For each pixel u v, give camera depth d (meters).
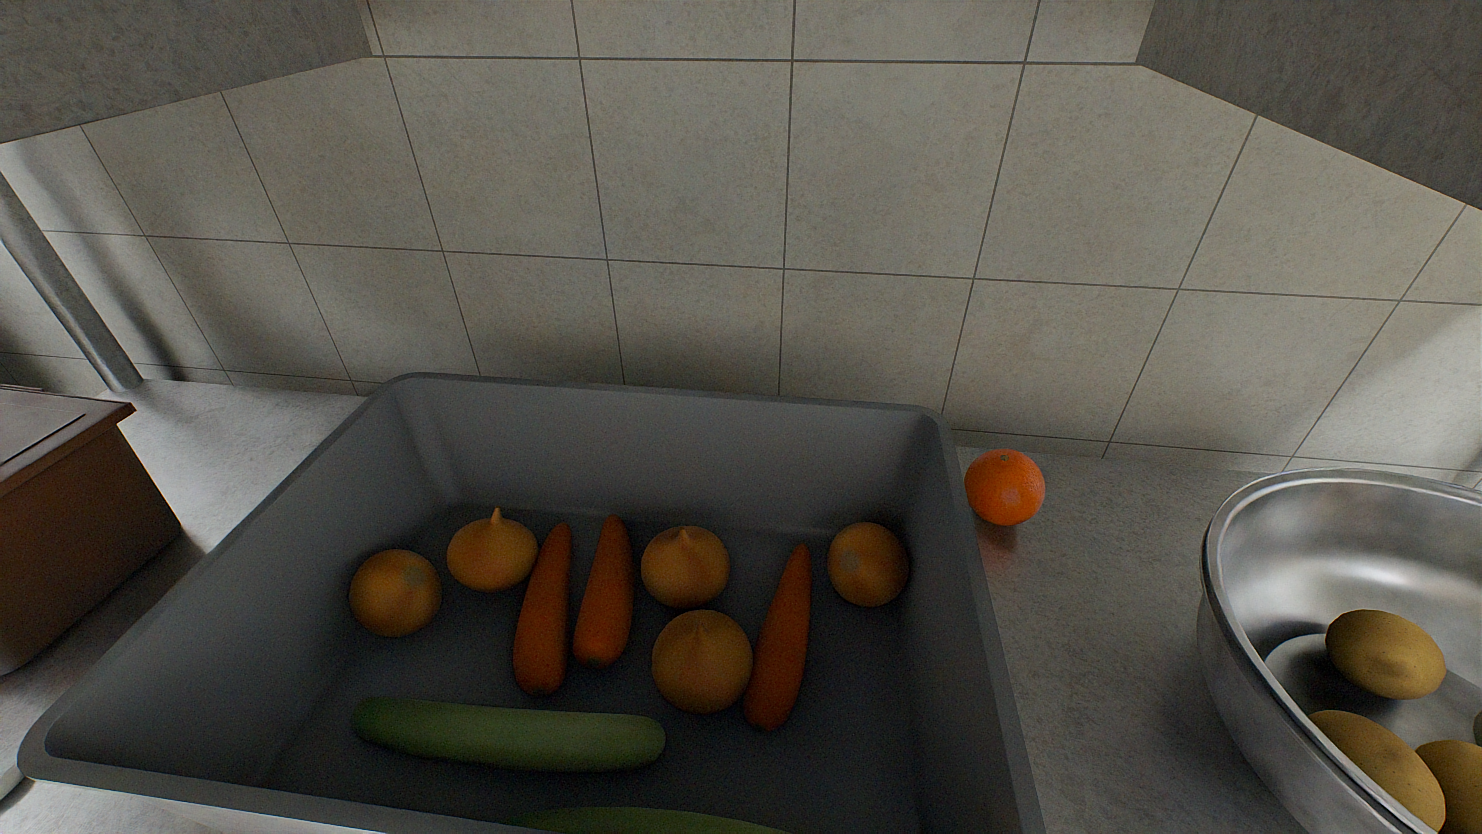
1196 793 0.444
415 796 0.446
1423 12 0.239
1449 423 0.678
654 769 0.458
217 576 0.432
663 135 0.621
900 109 0.576
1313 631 0.531
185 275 0.813
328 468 0.526
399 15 0.592
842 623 0.555
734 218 0.660
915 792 0.441
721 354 0.763
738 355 0.761
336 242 0.750
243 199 0.734
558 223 0.693
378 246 0.745
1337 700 0.485
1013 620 0.559
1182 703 0.497
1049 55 0.535
